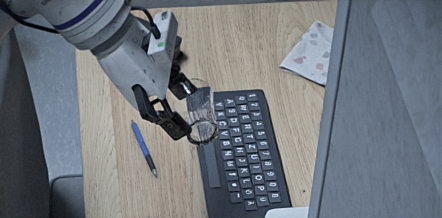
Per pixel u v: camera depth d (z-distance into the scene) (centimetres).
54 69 297.1
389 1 40.8
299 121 178.9
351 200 50.5
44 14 133.9
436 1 35.4
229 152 170.4
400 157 41.9
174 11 197.8
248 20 197.0
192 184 167.7
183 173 169.3
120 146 172.8
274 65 188.6
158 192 166.2
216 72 186.5
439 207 37.6
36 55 300.9
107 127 175.7
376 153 45.4
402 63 40.2
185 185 167.5
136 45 139.2
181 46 190.9
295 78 186.4
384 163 44.3
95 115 177.5
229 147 171.2
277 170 168.6
